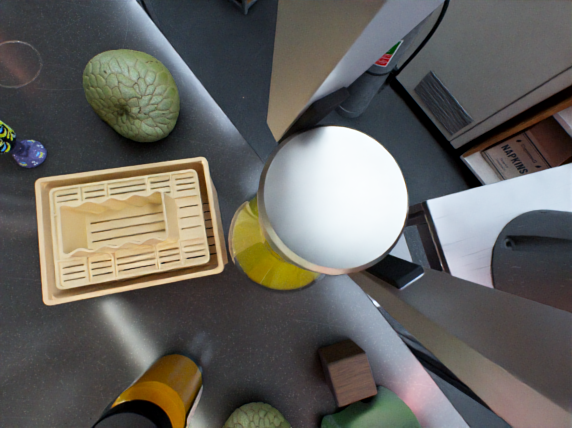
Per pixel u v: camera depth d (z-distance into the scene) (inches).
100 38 14.27
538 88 35.94
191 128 14.08
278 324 13.07
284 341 12.98
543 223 15.93
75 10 14.35
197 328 12.63
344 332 13.36
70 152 13.21
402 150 54.86
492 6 34.49
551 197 18.45
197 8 54.56
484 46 37.93
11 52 13.63
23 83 13.46
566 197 18.58
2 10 13.91
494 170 50.97
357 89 46.07
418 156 55.06
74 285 8.77
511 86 38.28
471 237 17.32
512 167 47.71
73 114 13.50
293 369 12.83
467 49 39.93
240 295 13.08
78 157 13.21
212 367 12.45
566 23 30.15
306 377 12.84
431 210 17.29
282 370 12.77
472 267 17.01
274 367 12.75
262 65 54.24
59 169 13.03
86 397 11.71
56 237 8.97
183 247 9.44
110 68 10.15
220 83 52.63
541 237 15.42
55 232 8.97
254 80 53.54
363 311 13.63
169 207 8.87
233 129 14.33
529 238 16.10
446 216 17.35
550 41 32.12
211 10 54.84
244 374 12.56
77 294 9.11
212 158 13.96
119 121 11.54
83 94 13.71
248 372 12.59
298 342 13.05
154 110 11.41
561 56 32.15
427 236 18.30
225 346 12.65
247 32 55.00
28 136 13.10
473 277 16.92
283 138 2.60
